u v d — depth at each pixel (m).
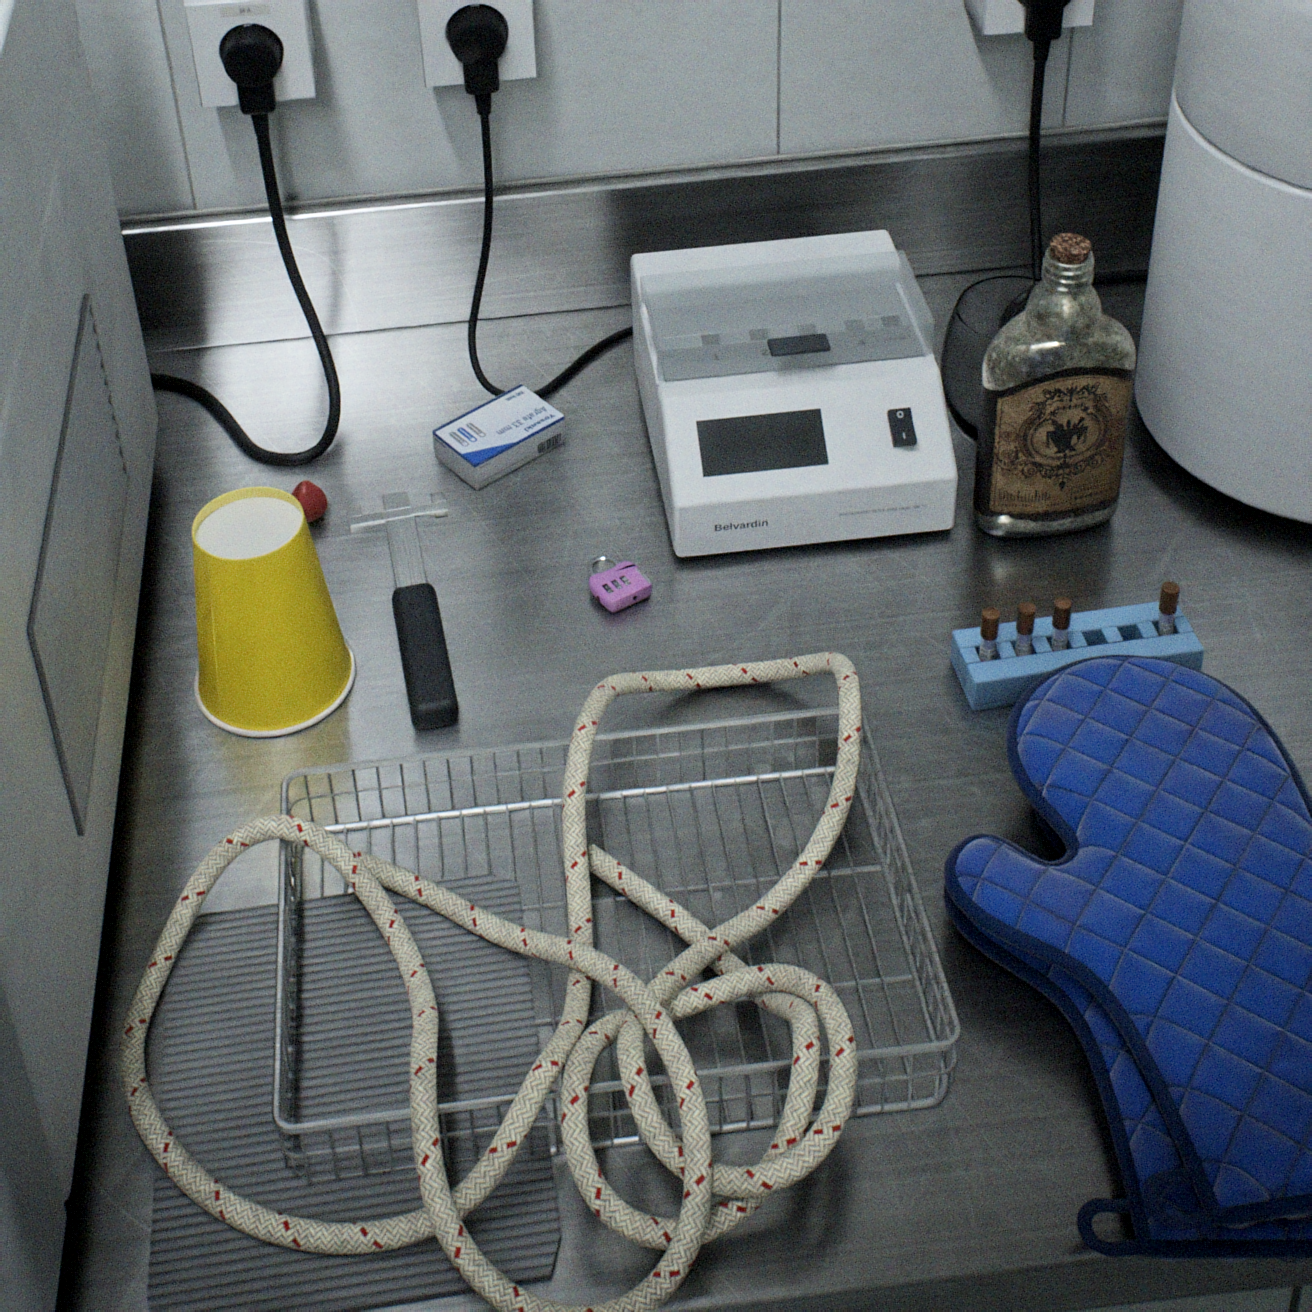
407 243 1.409
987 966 0.994
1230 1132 0.861
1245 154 1.131
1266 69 1.098
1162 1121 0.897
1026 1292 0.887
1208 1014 0.906
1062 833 1.002
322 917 1.029
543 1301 0.860
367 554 1.253
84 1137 0.944
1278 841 0.980
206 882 1.016
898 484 1.218
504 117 1.390
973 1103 0.936
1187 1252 0.862
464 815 1.080
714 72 1.389
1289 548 1.224
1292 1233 0.861
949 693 1.139
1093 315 1.153
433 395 1.381
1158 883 0.962
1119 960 0.931
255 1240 0.895
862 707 1.133
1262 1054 0.889
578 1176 0.872
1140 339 1.305
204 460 1.335
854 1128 0.929
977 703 1.124
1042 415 1.180
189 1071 0.963
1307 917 0.945
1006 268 1.475
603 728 1.128
